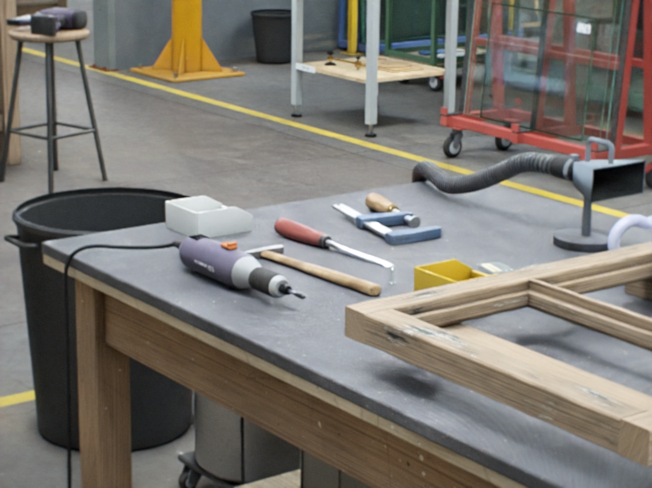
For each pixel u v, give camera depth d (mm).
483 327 2442
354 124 7968
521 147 7483
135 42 9513
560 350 2344
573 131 6991
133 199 4172
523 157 2989
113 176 6803
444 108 7151
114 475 2950
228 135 7667
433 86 8904
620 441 1847
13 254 5621
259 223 3027
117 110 8248
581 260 2478
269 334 2398
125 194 4173
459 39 10553
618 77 6462
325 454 2367
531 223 3053
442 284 2523
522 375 1976
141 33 9524
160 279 2666
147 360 2760
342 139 7608
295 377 2292
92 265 2743
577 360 2303
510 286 2358
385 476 2256
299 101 8119
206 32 9788
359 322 2218
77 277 2793
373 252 2842
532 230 3003
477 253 2844
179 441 4000
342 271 2725
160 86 8953
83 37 6488
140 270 2715
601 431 1869
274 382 2450
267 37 9704
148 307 2606
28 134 6546
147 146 7401
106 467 2936
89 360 2891
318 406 2364
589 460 1952
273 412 2464
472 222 3055
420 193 3276
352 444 2309
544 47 6787
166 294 2585
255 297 2576
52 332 3856
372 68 7582
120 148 7351
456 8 7808
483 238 2943
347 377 2223
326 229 2991
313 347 2343
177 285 2634
